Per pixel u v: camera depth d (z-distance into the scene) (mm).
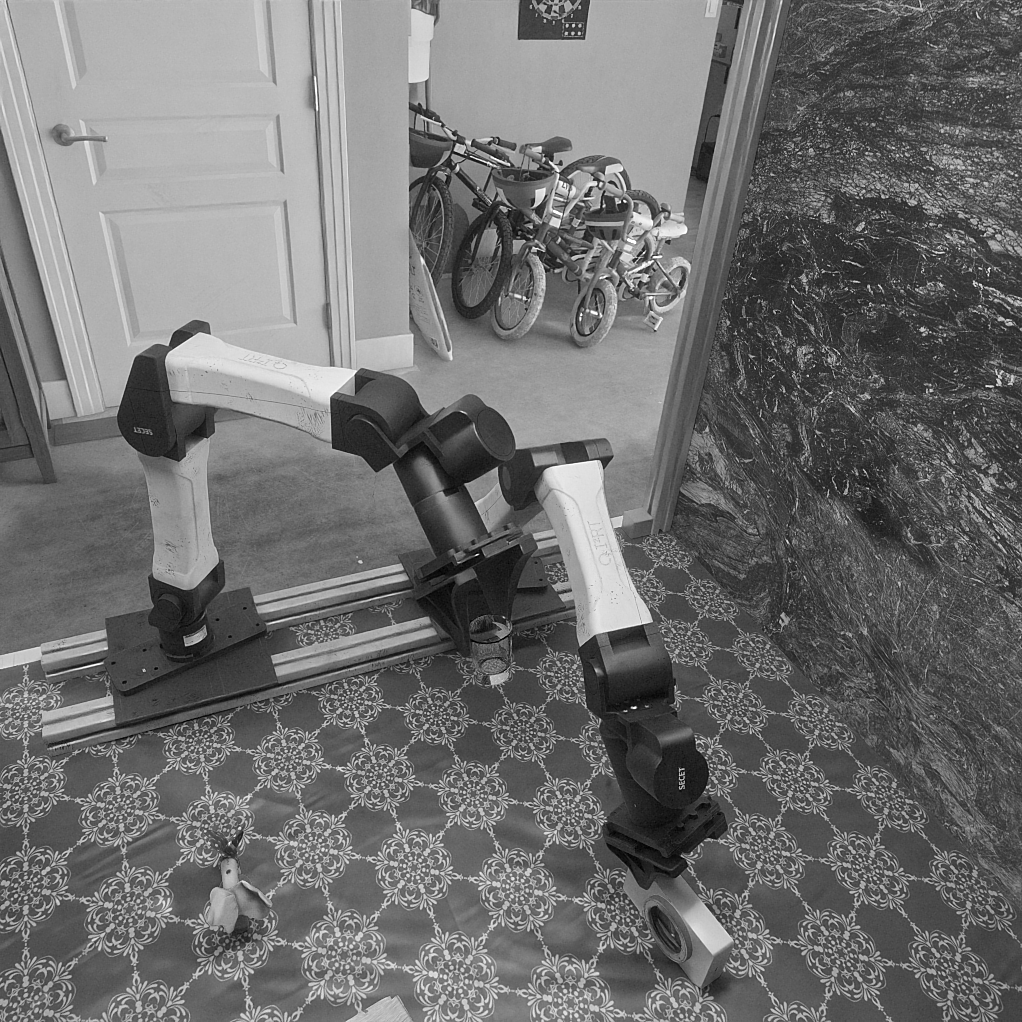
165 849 967
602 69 4373
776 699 1210
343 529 2694
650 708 817
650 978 889
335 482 2895
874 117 953
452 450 796
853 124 981
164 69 2637
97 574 2453
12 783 1021
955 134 868
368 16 2791
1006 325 857
